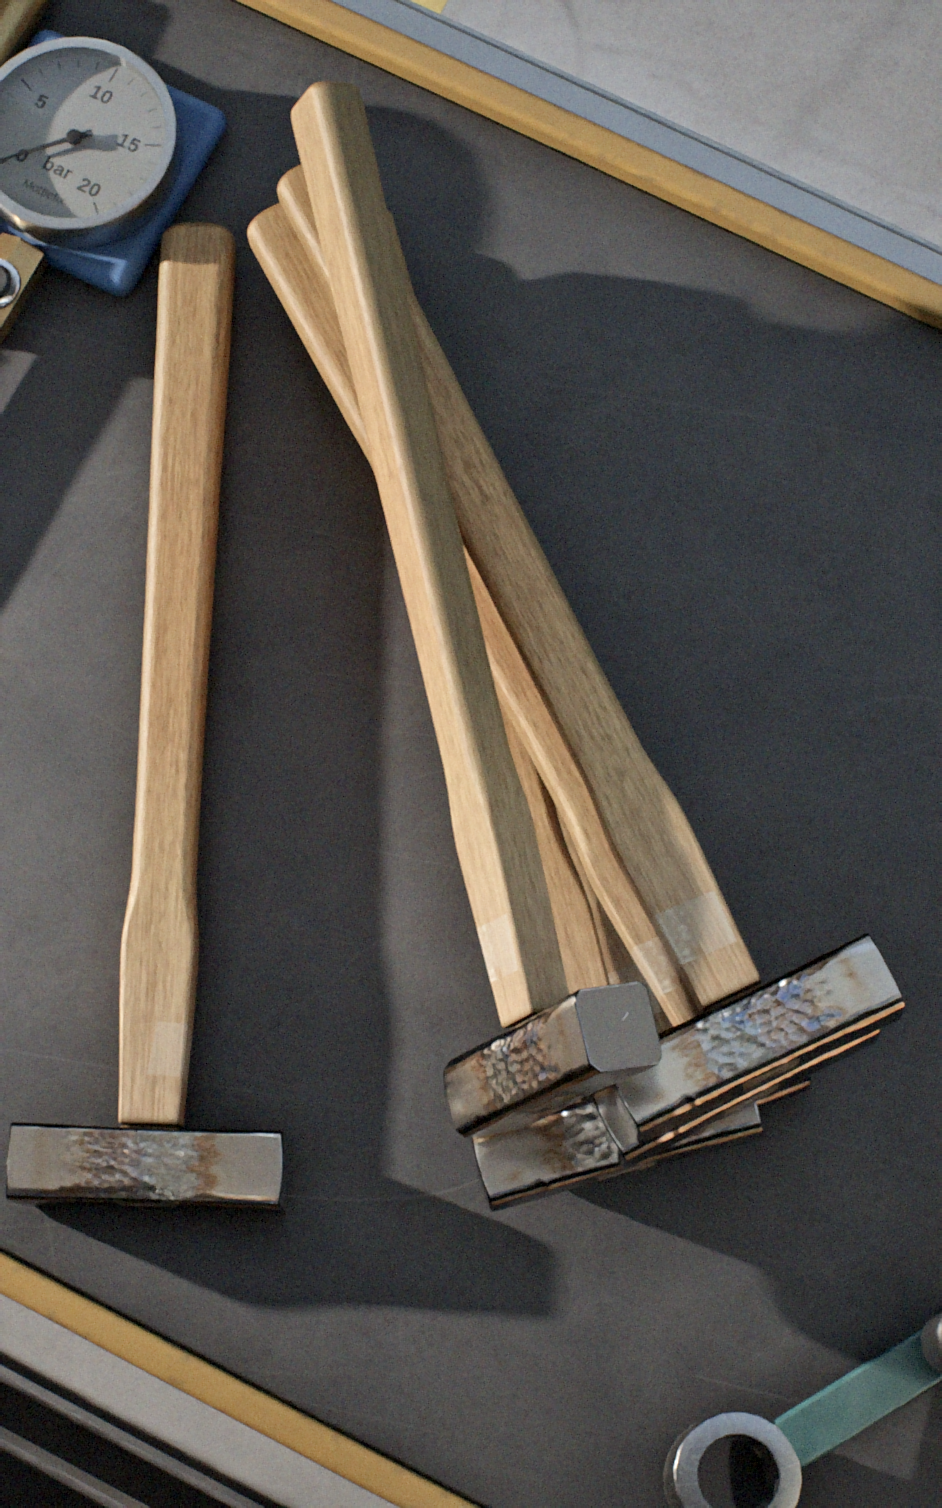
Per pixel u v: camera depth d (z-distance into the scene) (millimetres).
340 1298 995
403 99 1089
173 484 1040
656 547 1049
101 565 1053
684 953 923
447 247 1076
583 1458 981
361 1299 994
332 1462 971
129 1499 1338
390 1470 970
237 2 1102
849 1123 1003
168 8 1100
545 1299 993
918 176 1996
